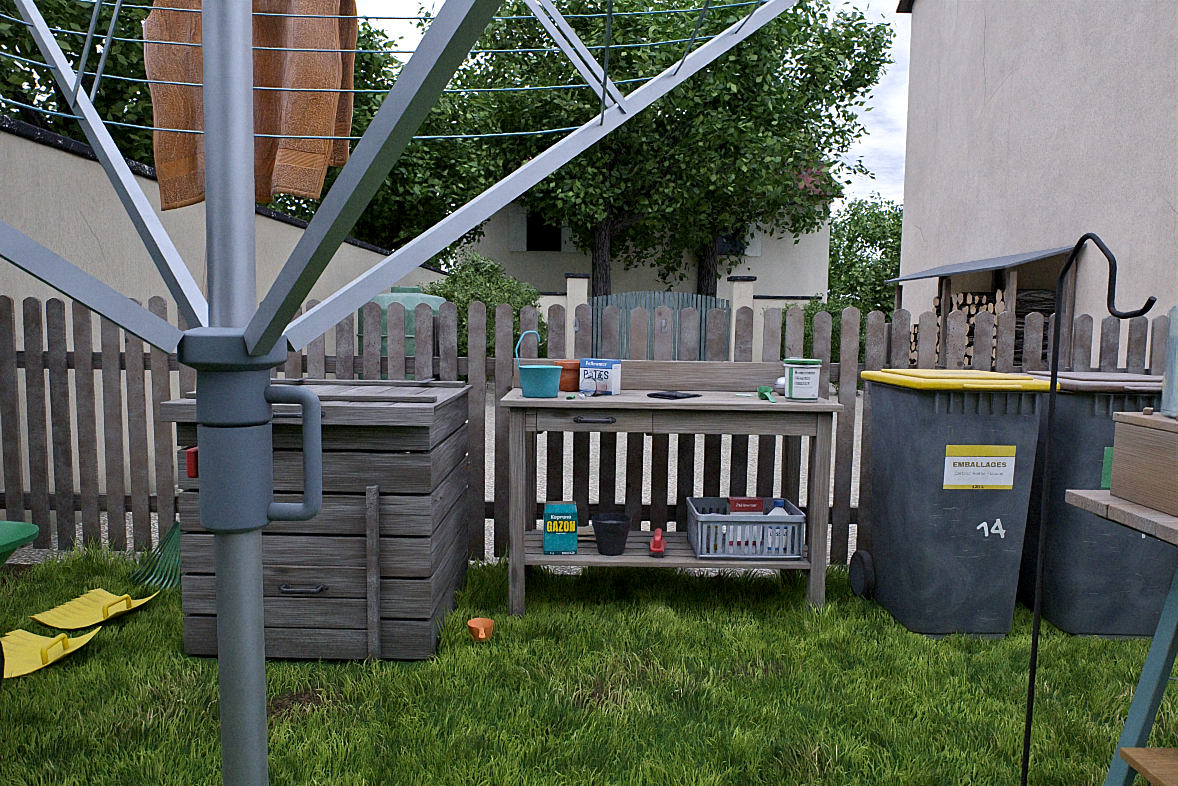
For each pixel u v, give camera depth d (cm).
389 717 214.1
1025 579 303.7
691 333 334.9
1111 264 131.7
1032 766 195.6
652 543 297.0
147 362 338.7
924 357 335.6
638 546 305.6
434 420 252.8
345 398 250.9
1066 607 276.7
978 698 233.6
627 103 115.0
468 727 213.1
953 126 1019.2
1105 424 265.7
